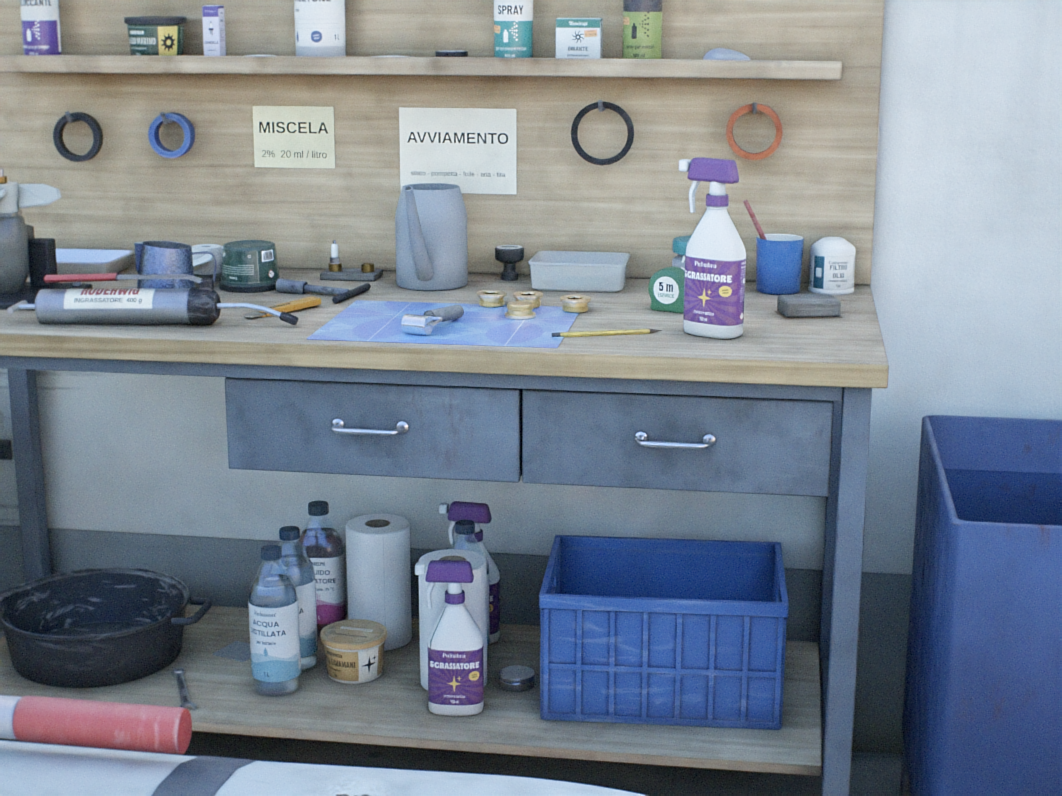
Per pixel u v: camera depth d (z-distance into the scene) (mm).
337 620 3077
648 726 2722
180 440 3198
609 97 2884
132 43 2889
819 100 2831
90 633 3085
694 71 2723
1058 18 2764
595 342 2455
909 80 2826
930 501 2596
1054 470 2810
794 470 2434
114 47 2997
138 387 3184
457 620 2723
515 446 2490
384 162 2974
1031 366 2914
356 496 3170
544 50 2881
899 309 2925
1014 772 2354
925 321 2923
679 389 2415
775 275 2796
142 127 3026
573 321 2593
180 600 3052
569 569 2980
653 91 2870
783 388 2392
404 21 2906
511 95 2910
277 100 2976
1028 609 2292
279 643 2805
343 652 2861
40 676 2863
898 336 2937
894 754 3128
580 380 2435
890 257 2905
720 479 2454
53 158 3067
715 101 2858
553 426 2473
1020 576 2282
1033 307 2888
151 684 2877
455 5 2886
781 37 2815
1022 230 2859
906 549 3031
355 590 3007
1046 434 2797
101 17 2987
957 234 2877
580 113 2867
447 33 2900
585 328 2549
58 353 2512
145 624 3129
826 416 2406
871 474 3006
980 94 2814
